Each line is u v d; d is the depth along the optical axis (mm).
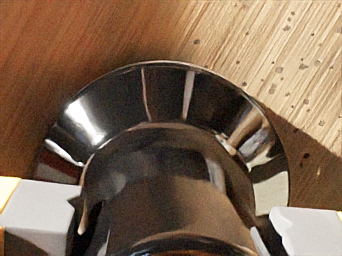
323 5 139
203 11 138
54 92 140
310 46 140
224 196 89
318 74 141
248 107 130
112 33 138
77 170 125
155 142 114
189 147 113
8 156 142
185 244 69
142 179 93
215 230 72
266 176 130
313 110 143
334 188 147
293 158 145
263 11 138
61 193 89
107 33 138
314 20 139
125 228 75
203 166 102
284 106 143
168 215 75
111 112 126
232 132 126
